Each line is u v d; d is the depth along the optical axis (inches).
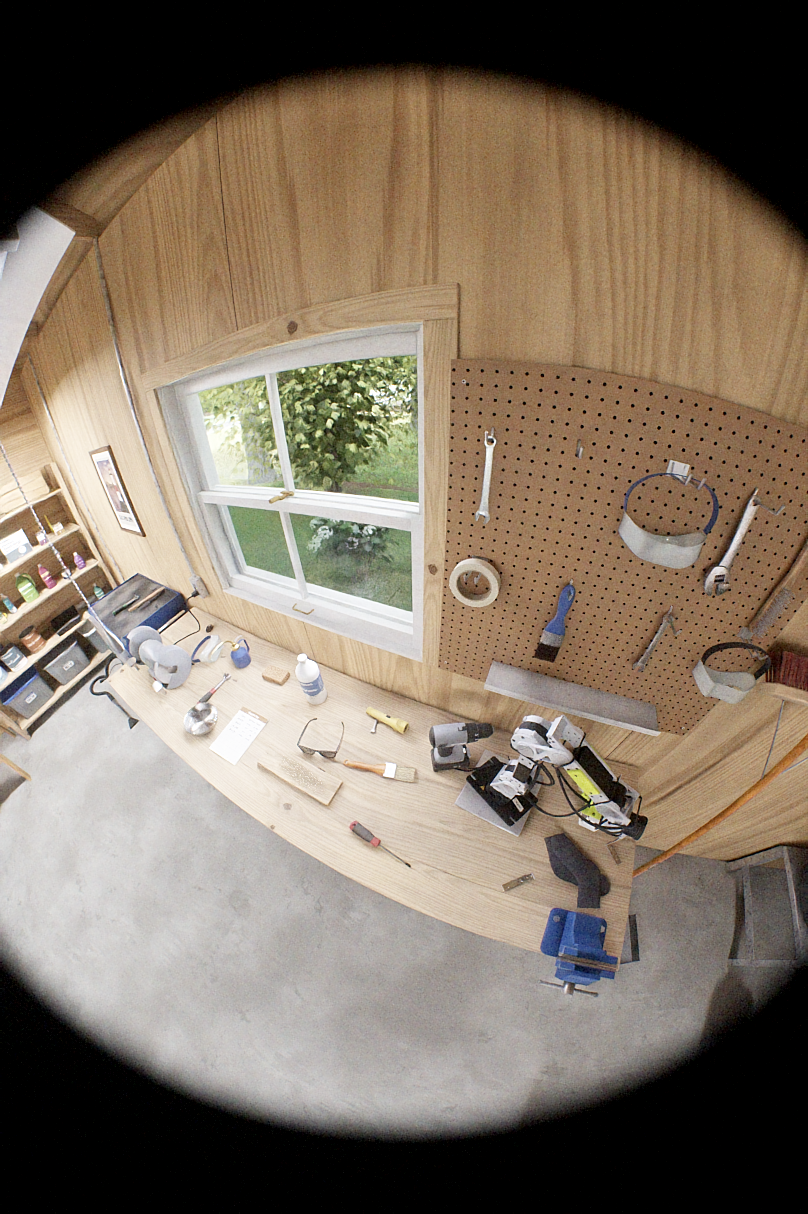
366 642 43.18
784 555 14.31
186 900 42.84
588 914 20.68
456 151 9.19
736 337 10.00
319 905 46.02
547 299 13.92
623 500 18.79
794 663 15.81
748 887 32.14
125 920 36.21
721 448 13.57
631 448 16.60
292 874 50.62
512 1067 21.40
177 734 40.37
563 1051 22.12
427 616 34.35
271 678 48.51
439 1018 29.43
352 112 8.25
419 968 36.83
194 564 53.79
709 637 20.65
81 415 43.83
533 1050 23.20
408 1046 25.64
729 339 10.29
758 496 13.32
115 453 45.32
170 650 43.55
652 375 13.94
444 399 20.40
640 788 37.71
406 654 40.95
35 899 32.41
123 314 25.27
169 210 15.27
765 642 18.02
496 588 26.31
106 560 89.68
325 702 46.27
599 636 25.95
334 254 16.09
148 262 19.69
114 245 18.76
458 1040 26.12
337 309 18.50
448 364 18.68
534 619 28.13
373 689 48.17
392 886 26.57
